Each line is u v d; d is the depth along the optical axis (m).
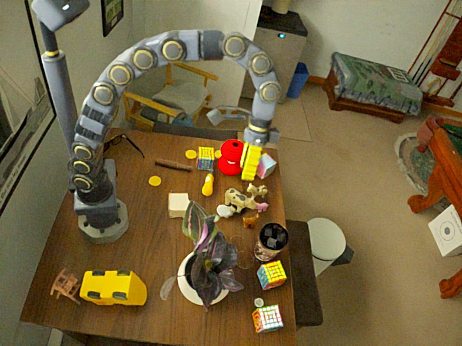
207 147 1.177
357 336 1.657
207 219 0.742
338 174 2.560
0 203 0.819
